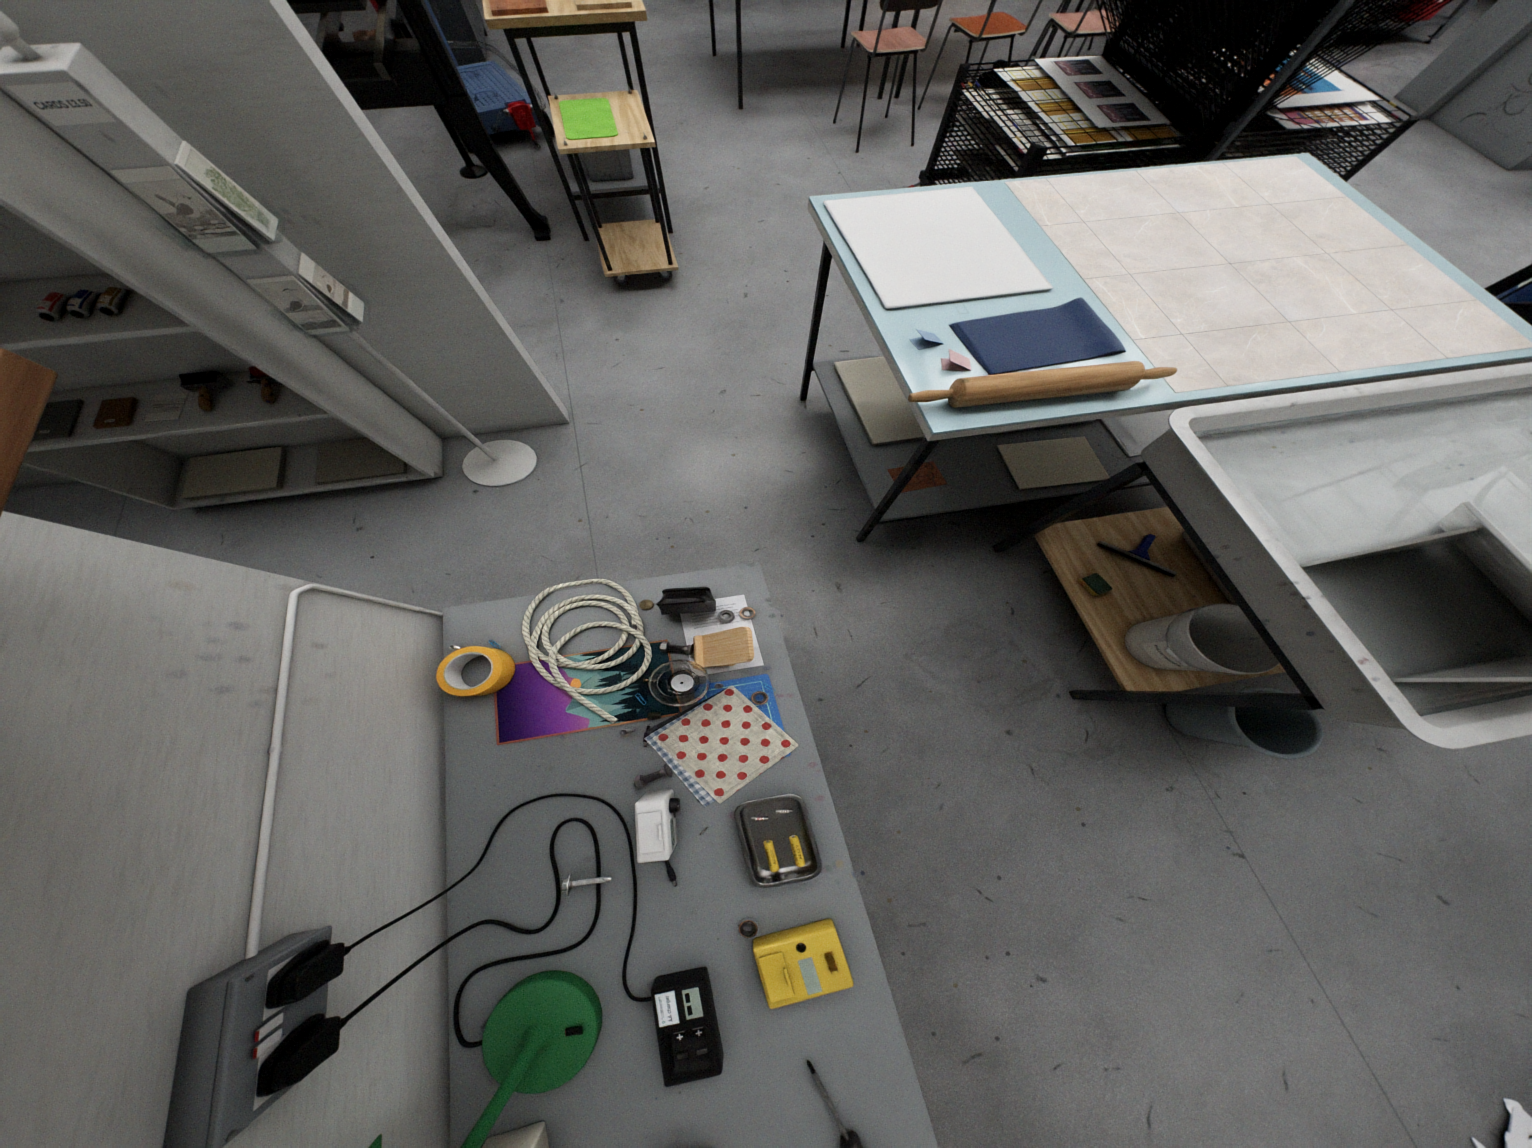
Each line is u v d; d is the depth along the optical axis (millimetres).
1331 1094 1200
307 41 850
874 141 2916
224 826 408
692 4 3645
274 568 1737
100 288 1109
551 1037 537
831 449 1982
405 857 586
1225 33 1548
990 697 1584
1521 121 2787
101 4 749
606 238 2327
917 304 1081
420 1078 526
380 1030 496
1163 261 1163
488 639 747
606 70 3224
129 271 946
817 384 2124
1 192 784
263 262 971
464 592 1709
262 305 1246
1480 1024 1259
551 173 2740
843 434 1722
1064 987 1279
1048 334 1051
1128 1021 1252
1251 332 1068
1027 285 1111
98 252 901
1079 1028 1245
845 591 1729
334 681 553
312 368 1361
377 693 611
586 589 782
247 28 798
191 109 884
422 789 643
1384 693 750
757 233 2545
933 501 1612
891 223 1198
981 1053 1223
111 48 796
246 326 1181
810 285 2385
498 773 670
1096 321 1042
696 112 3024
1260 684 1612
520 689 714
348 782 536
